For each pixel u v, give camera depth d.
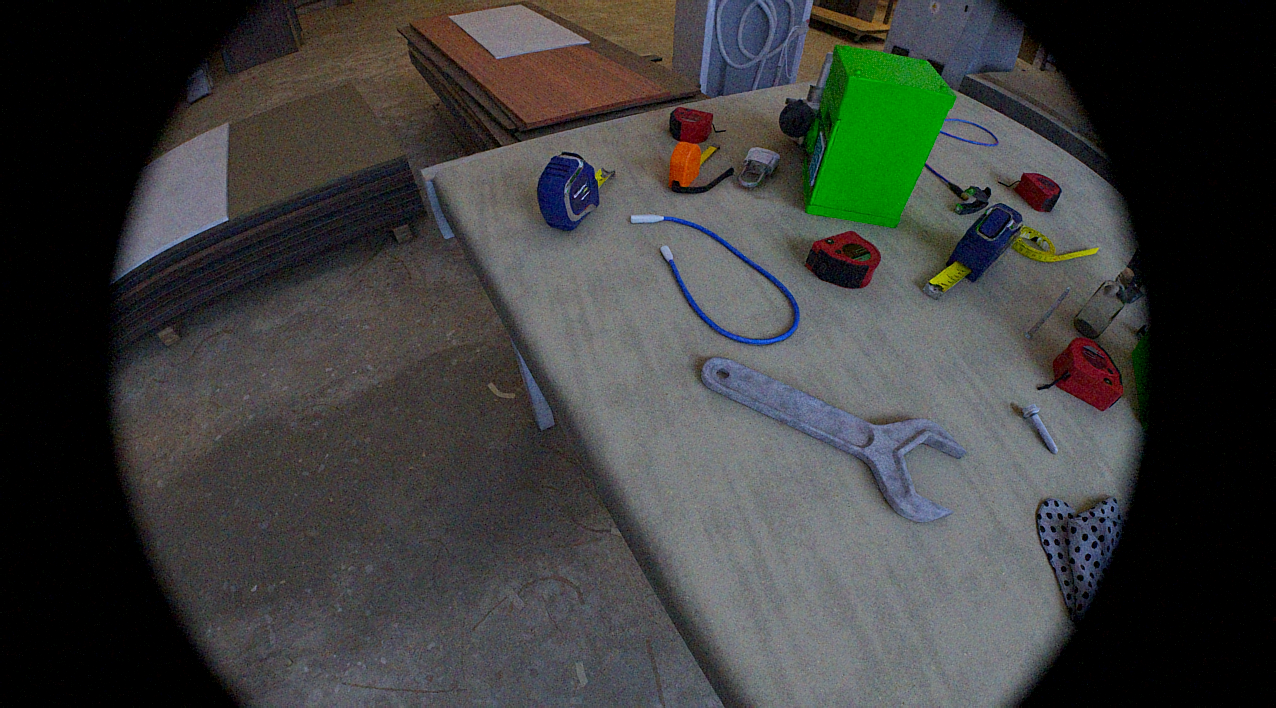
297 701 0.931
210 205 1.552
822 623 0.306
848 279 0.519
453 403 1.493
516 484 1.315
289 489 1.286
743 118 0.832
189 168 1.793
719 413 0.419
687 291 0.516
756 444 0.399
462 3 5.443
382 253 2.003
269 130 2.019
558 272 0.545
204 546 1.155
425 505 1.271
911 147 0.524
